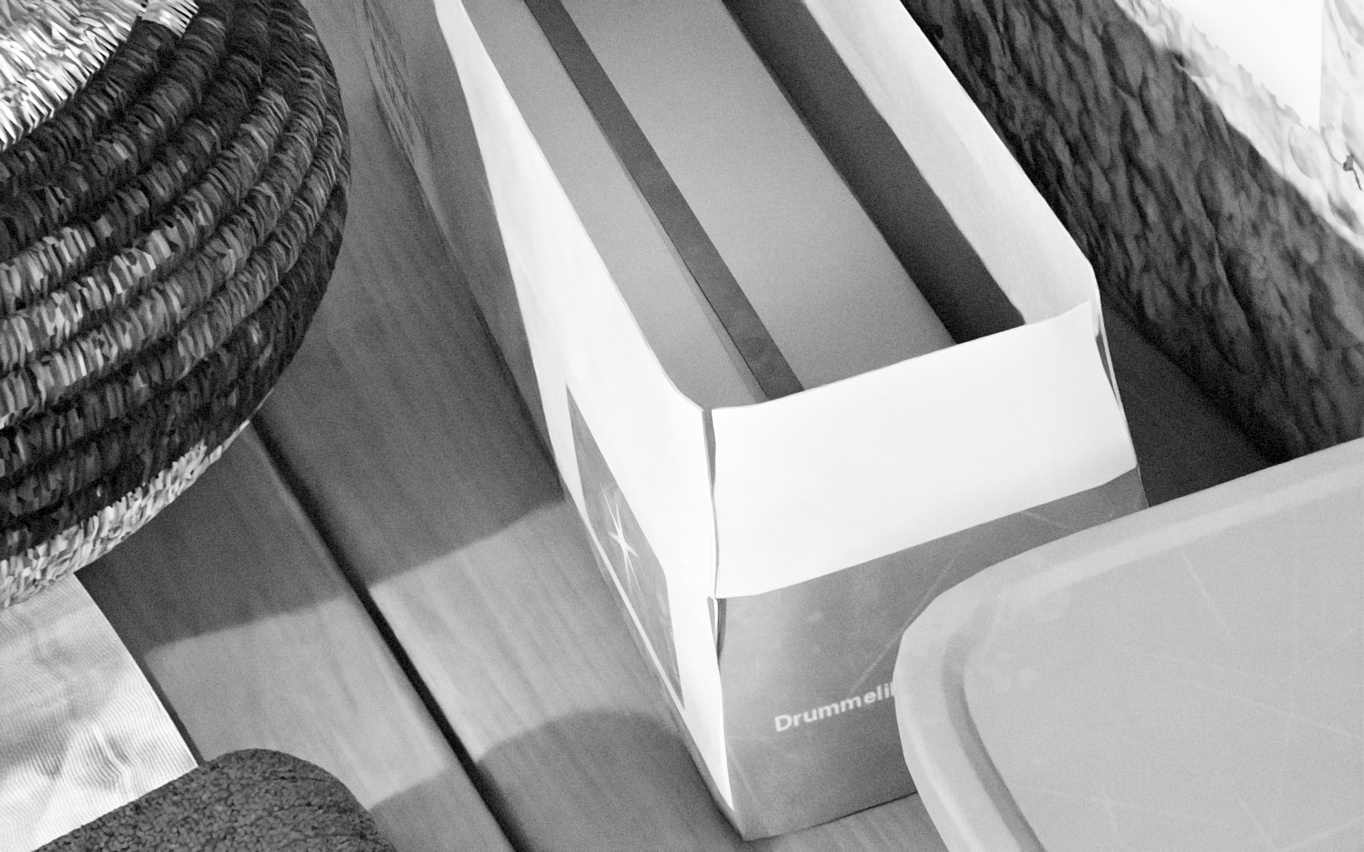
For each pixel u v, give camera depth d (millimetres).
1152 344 580
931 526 472
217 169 509
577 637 539
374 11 613
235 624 550
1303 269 531
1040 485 474
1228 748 393
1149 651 406
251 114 521
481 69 530
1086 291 474
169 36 518
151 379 493
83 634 550
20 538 487
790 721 485
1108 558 418
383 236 626
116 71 507
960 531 474
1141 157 572
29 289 482
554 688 531
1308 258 527
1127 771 392
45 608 556
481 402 586
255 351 512
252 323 512
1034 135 612
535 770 517
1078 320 463
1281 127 517
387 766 521
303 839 457
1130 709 399
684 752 517
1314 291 531
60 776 526
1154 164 568
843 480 464
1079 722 398
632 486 491
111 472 495
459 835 509
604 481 512
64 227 488
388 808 515
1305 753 391
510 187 528
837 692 484
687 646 487
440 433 581
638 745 519
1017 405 466
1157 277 583
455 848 507
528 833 509
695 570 470
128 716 535
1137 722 397
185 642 548
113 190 495
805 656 478
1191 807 386
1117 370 574
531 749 521
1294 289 537
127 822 466
